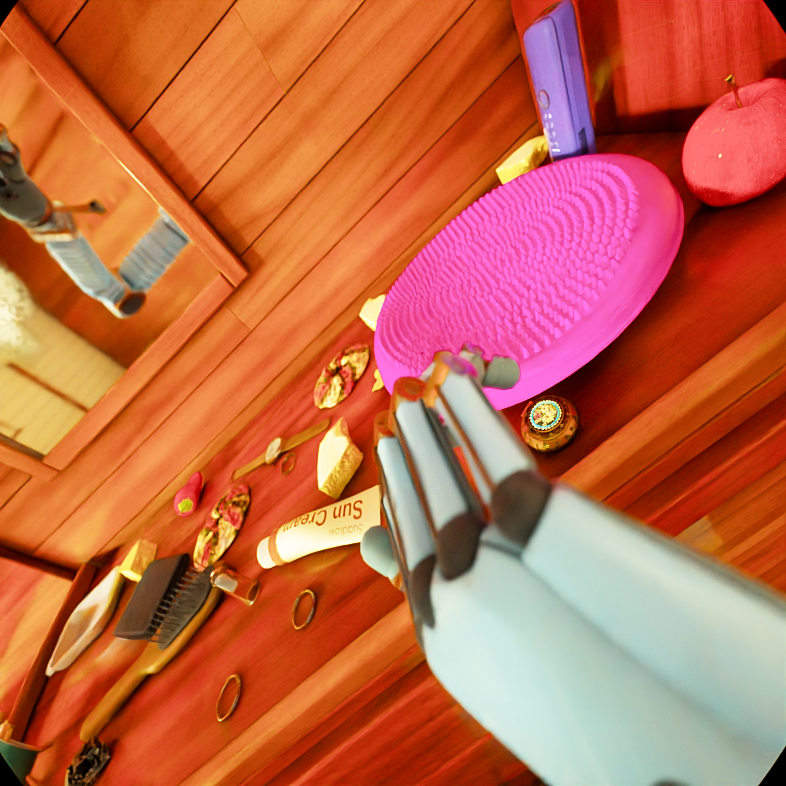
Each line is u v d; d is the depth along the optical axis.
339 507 0.355
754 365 0.195
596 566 0.068
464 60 0.504
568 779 0.084
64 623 0.644
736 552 0.350
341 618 0.298
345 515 0.346
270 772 0.275
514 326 0.323
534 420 0.265
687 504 0.263
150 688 0.407
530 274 0.349
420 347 0.377
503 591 0.080
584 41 0.420
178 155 0.466
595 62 0.422
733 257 0.263
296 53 0.451
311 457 0.469
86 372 0.550
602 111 0.451
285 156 0.498
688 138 0.278
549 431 0.253
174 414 0.634
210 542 0.481
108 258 0.488
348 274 0.602
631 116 0.420
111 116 0.419
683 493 0.257
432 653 0.107
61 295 0.494
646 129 0.412
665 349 0.255
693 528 0.298
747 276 0.249
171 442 0.658
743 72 0.304
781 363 0.202
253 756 0.253
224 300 0.547
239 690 0.321
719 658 0.061
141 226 0.481
